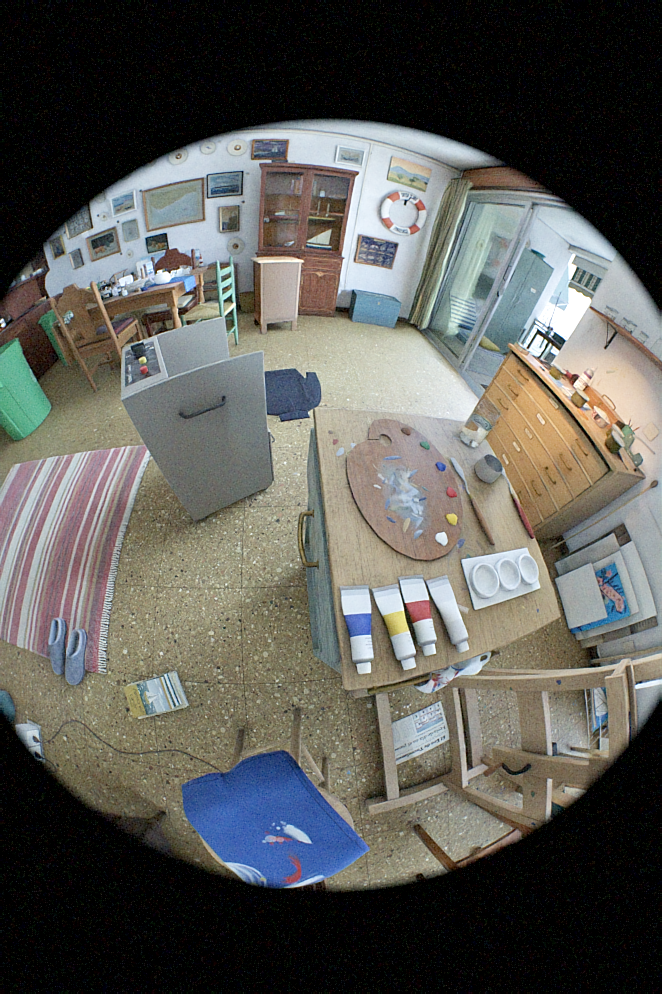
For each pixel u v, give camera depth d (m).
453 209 1.383
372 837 0.461
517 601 0.320
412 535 0.354
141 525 1.058
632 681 0.163
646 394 0.597
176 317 1.348
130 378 0.522
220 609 0.934
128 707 0.635
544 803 0.204
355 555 0.333
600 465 0.674
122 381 0.514
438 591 0.314
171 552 1.020
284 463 1.362
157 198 1.103
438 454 0.453
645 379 0.577
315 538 0.449
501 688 0.503
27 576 0.758
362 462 0.413
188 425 0.676
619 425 0.755
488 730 0.741
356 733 0.740
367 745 0.714
